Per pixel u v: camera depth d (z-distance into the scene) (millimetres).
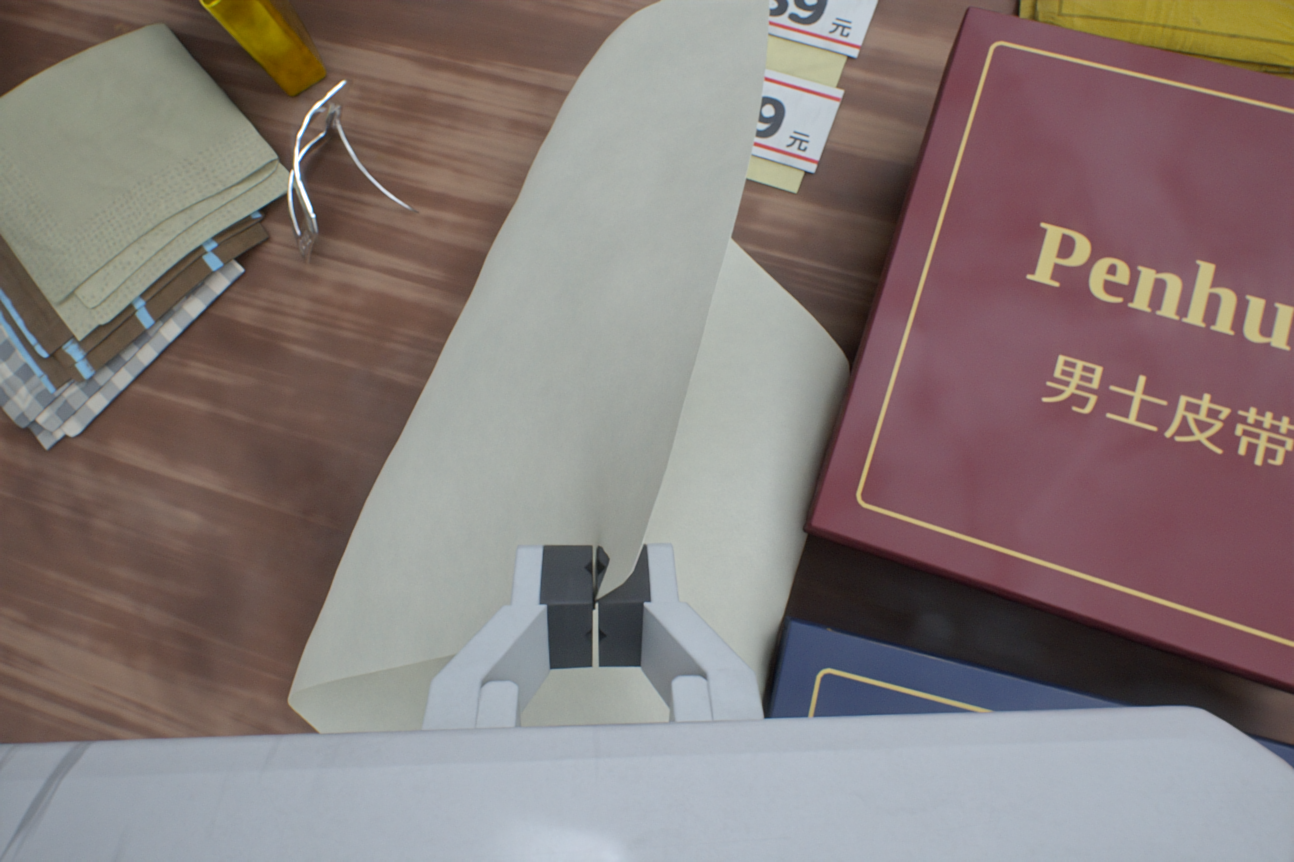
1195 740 119
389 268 310
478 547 203
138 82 322
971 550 212
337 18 333
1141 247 222
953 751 116
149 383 311
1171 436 213
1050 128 231
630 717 201
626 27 277
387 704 256
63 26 345
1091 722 121
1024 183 229
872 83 305
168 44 328
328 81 328
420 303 307
